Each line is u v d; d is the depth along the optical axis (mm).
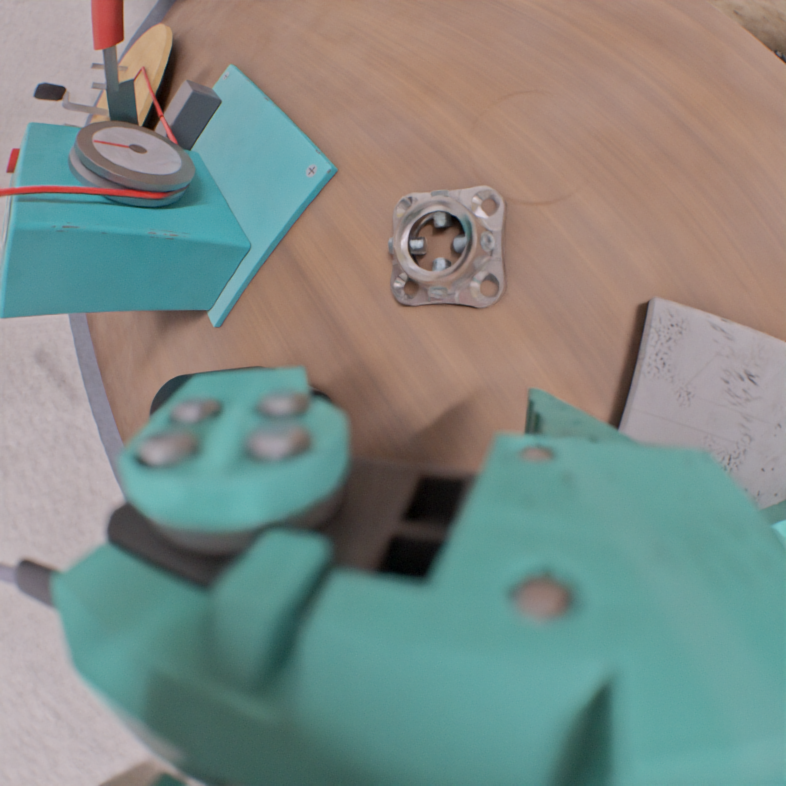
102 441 364
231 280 230
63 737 151
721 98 86
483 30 132
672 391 116
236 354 244
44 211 110
